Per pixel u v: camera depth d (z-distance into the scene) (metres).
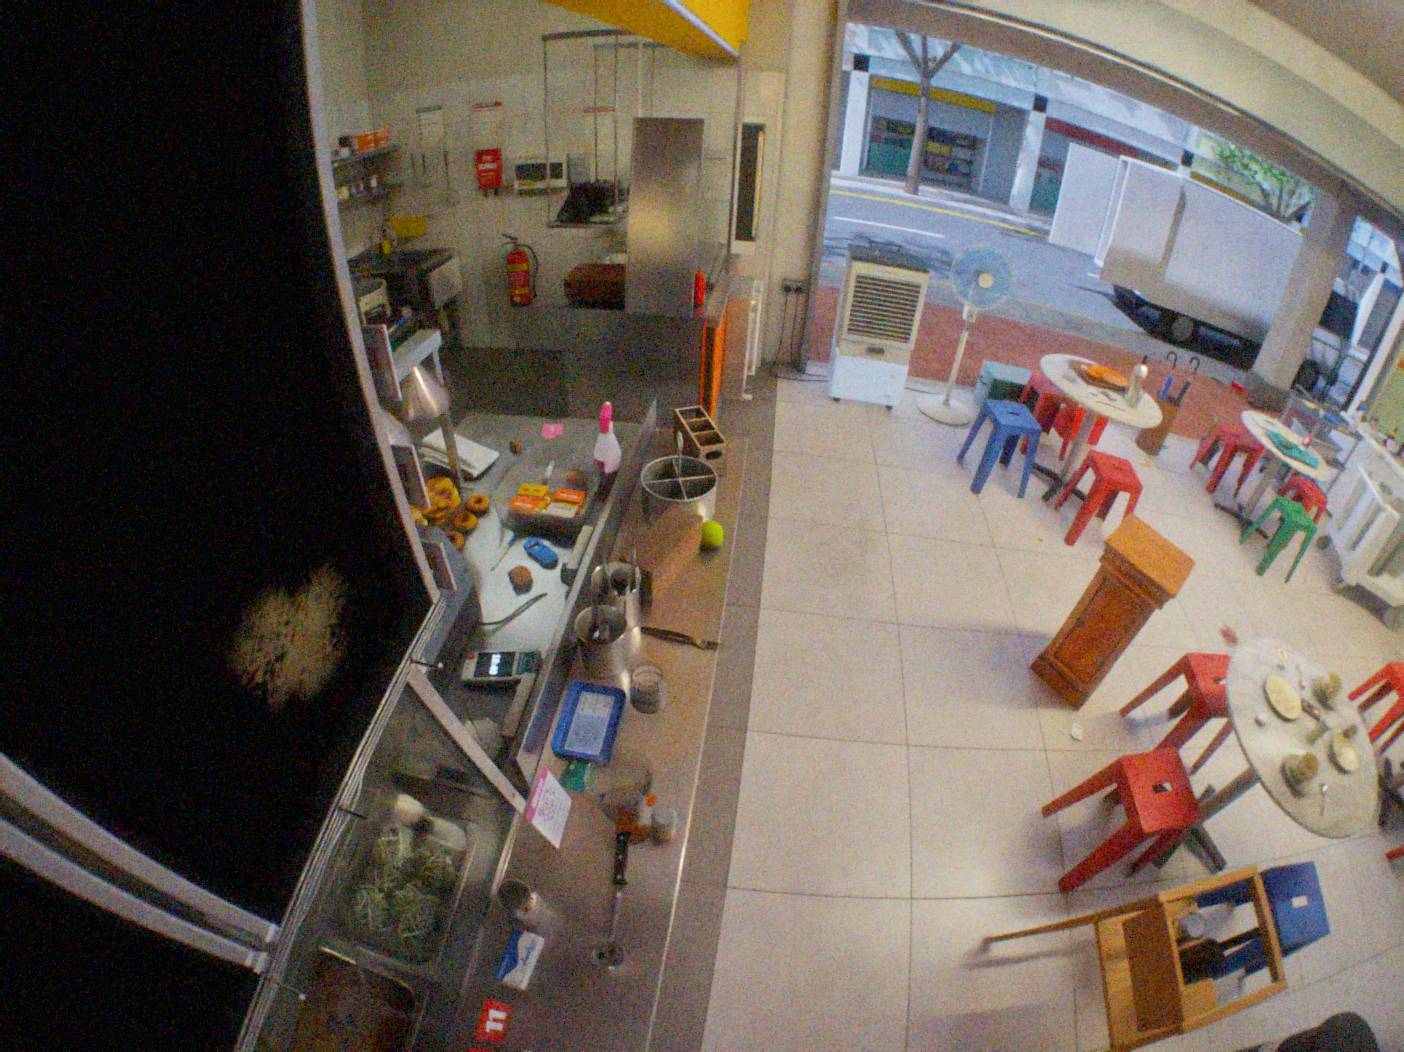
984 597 2.592
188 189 0.222
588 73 2.953
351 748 0.479
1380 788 1.486
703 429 1.839
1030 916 1.484
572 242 3.768
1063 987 1.271
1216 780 1.754
